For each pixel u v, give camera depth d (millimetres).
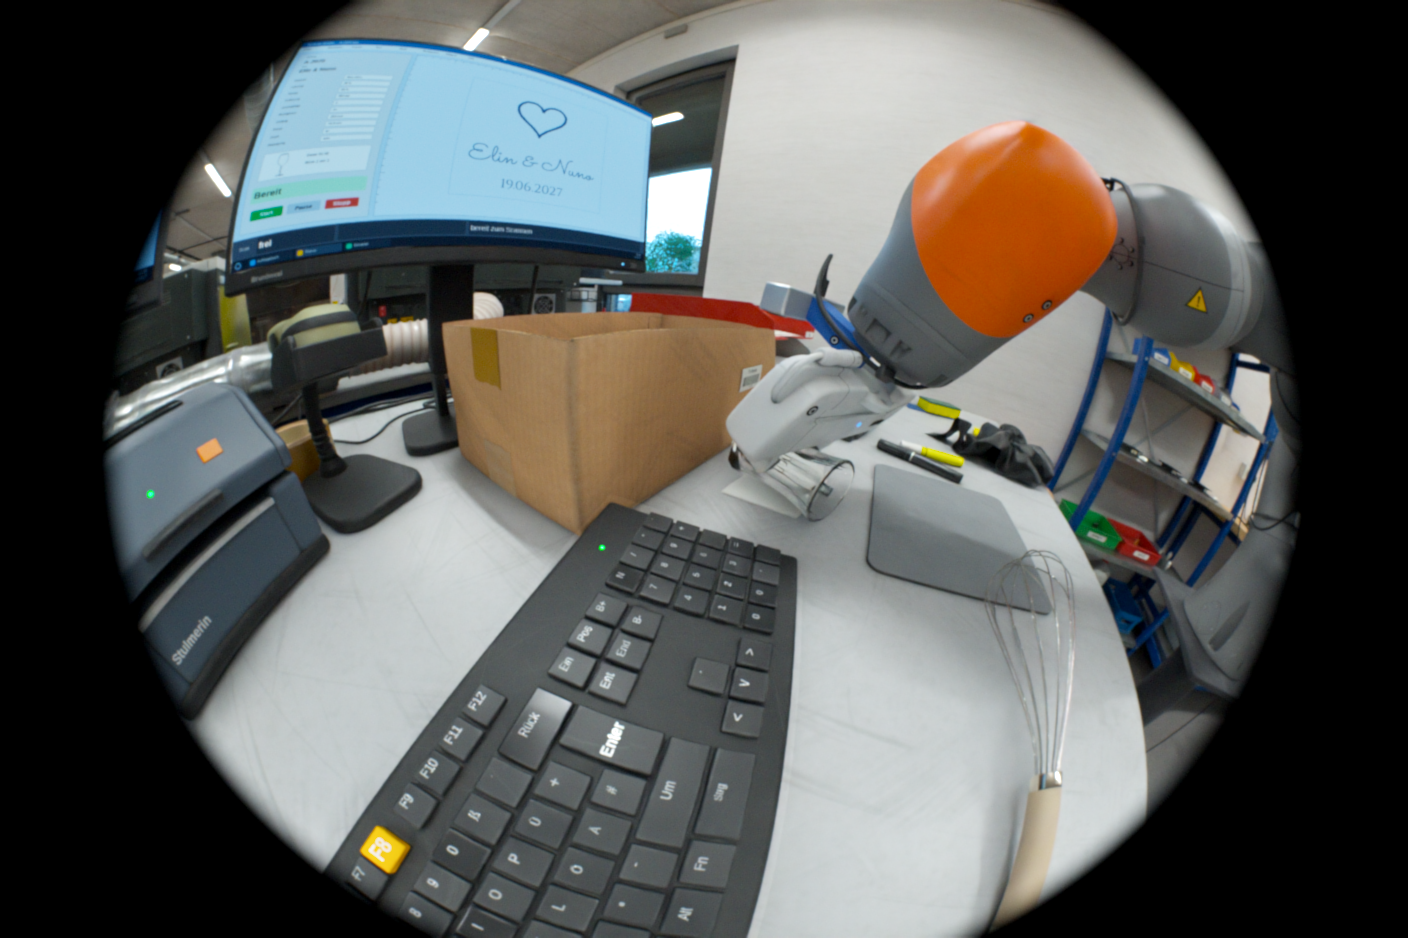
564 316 388
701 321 517
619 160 371
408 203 201
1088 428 905
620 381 225
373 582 155
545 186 311
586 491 230
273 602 94
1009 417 1130
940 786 80
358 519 187
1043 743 79
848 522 299
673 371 275
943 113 750
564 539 239
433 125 170
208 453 63
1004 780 69
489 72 169
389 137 143
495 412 247
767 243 1487
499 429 252
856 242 1263
